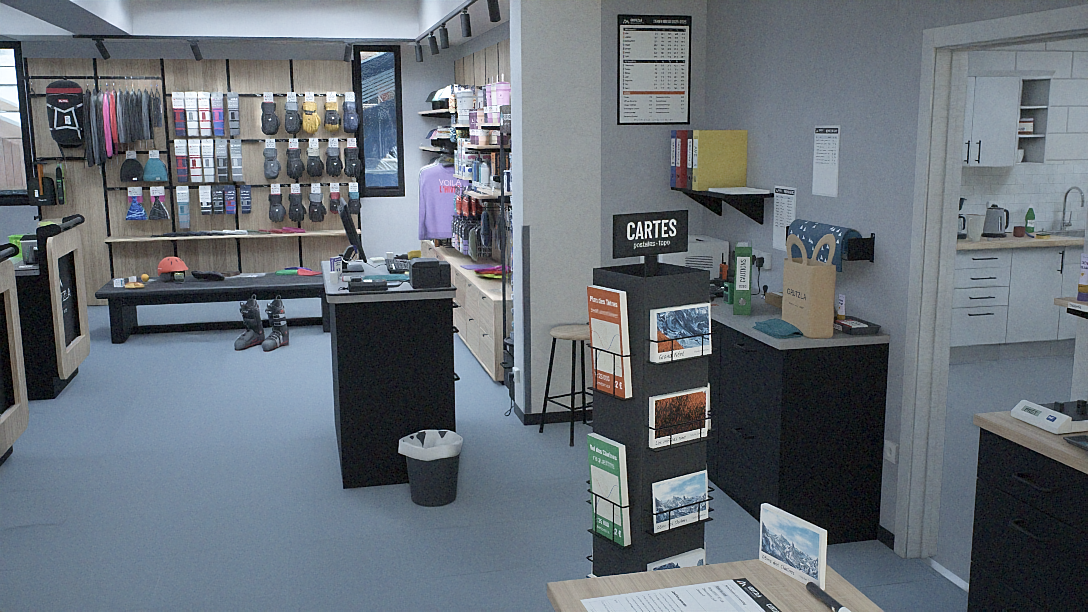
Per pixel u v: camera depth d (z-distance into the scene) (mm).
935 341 4041
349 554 4288
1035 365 7525
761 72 5285
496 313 6963
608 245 6049
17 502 4915
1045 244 7476
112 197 10200
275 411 6458
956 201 3969
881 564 4151
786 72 5017
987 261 7433
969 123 7486
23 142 9966
